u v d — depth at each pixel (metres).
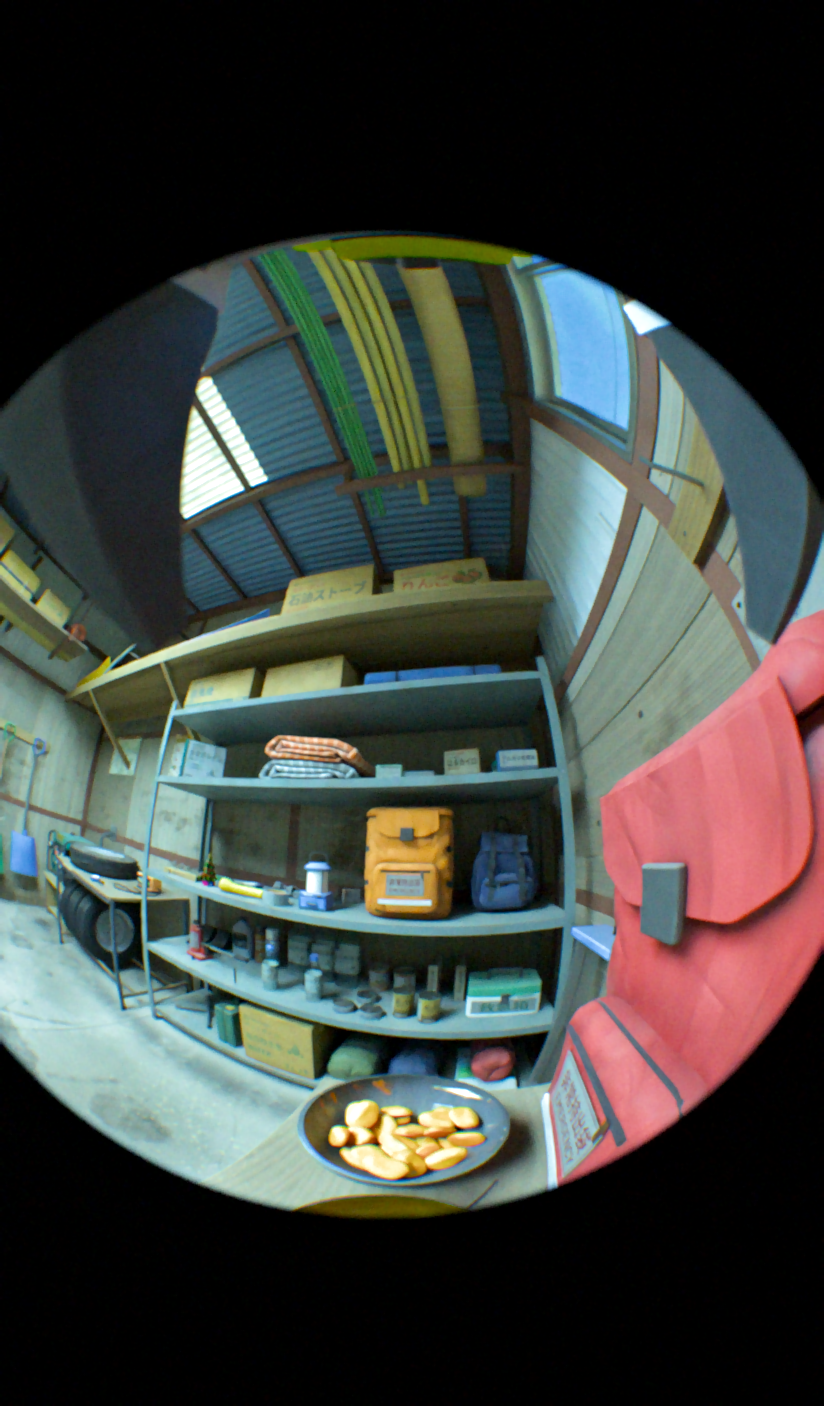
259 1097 0.464
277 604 2.266
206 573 2.086
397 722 1.423
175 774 1.862
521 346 0.404
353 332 0.381
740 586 0.174
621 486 0.459
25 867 1.107
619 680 0.617
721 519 0.161
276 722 1.463
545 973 0.949
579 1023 0.120
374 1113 0.115
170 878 1.058
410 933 0.803
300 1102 0.489
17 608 1.043
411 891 0.885
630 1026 0.079
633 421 0.220
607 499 0.551
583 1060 0.080
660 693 0.445
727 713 0.075
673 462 0.196
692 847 0.088
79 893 1.111
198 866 1.553
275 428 1.044
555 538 1.021
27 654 1.448
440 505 1.505
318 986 0.856
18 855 1.072
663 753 0.142
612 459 0.353
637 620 0.490
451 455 0.891
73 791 1.913
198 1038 0.706
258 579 2.175
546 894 1.107
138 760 2.043
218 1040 0.728
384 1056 0.736
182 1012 0.852
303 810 1.545
